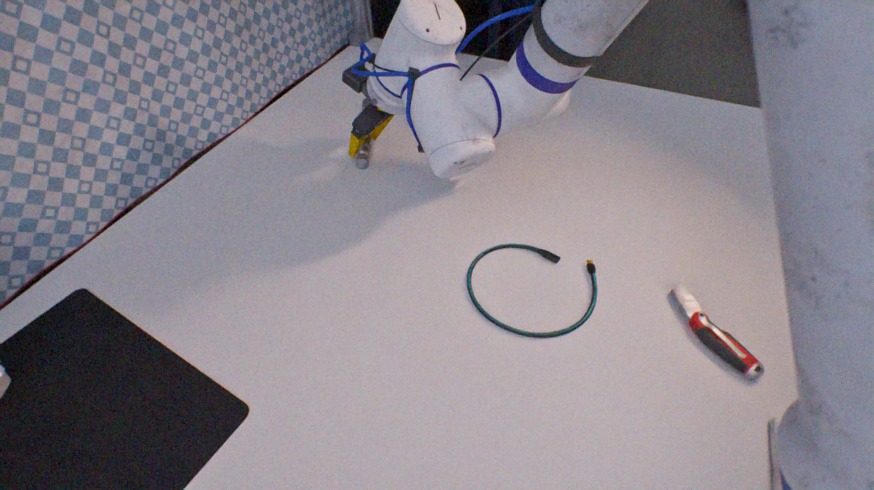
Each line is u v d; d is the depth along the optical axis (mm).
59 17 647
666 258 737
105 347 633
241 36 958
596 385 588
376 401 577
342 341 638
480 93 631
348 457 530
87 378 600
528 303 679
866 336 189
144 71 792
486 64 1222
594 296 677
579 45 524
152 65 802
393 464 524
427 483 510
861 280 183
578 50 532
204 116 933
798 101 185
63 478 515
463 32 625
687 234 774
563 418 559
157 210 833
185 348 633
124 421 560
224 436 546
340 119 1040
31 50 632
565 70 568
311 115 1054
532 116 676
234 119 1000
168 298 693
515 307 674
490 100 635
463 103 622
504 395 580
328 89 1138
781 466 261
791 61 183
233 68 960
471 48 2317
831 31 164
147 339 641
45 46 645
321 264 737
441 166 628
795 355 242
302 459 529
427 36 595
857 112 165
